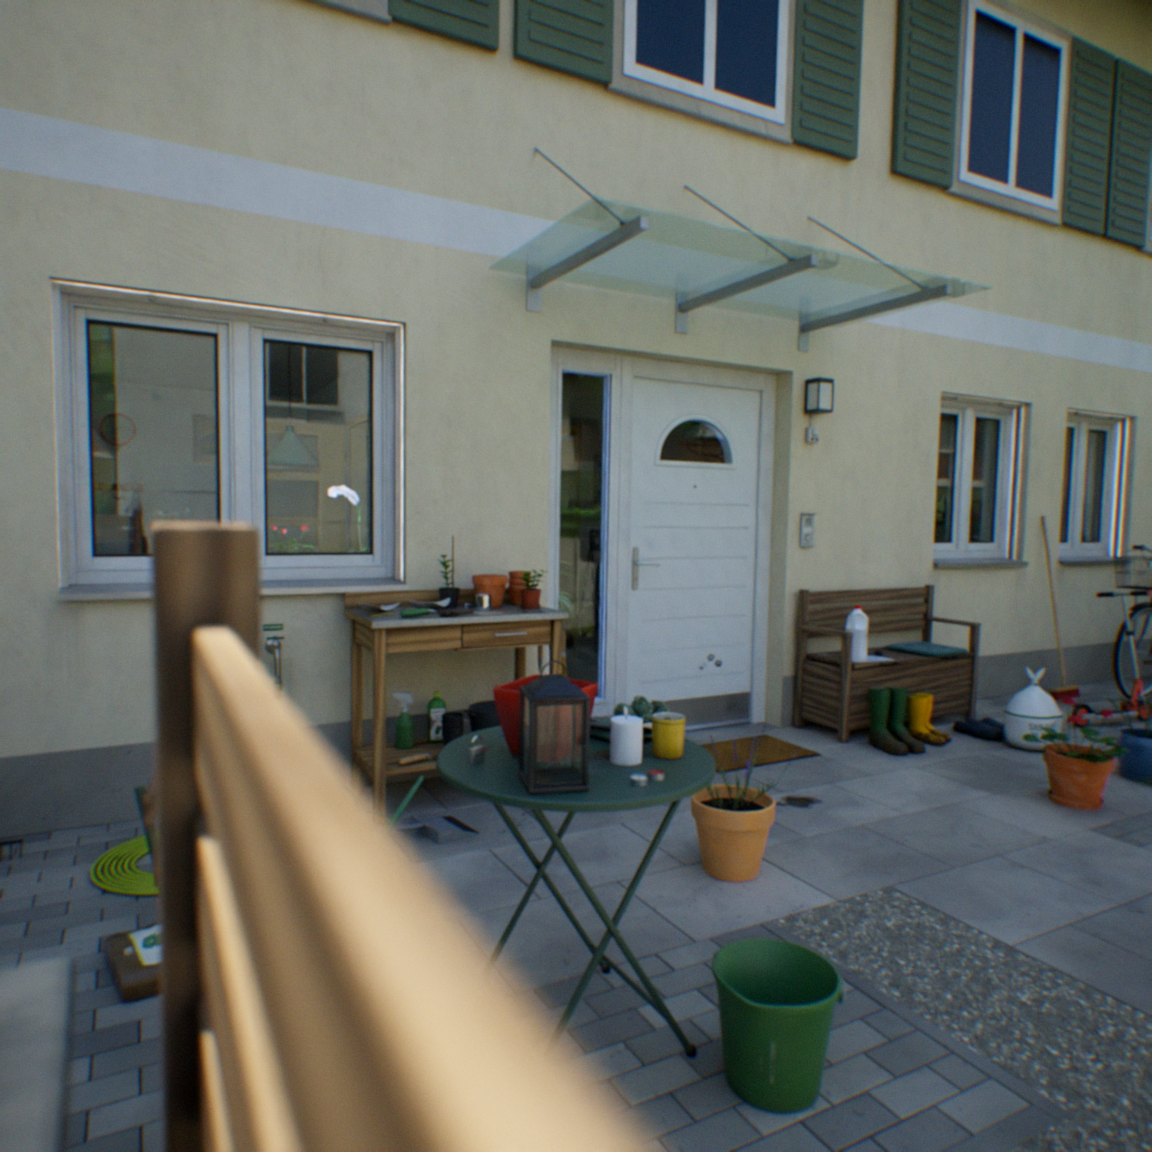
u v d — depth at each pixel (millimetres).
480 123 3878
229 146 3381
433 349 3851
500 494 4066
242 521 3641
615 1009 2140
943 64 5220
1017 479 6101
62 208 3126
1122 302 6445
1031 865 3083
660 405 4674
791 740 4766
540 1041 108
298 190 3519
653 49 4230
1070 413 6362
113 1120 1724
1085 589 6494
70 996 503
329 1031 150
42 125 3078
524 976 2288
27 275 3090
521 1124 93
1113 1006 2192
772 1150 1672
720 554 4956
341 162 3594
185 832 497
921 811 3648
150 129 3244
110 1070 1878
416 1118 103
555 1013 2119
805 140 4742
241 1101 291
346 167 3606
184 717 492
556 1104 96
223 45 3343
